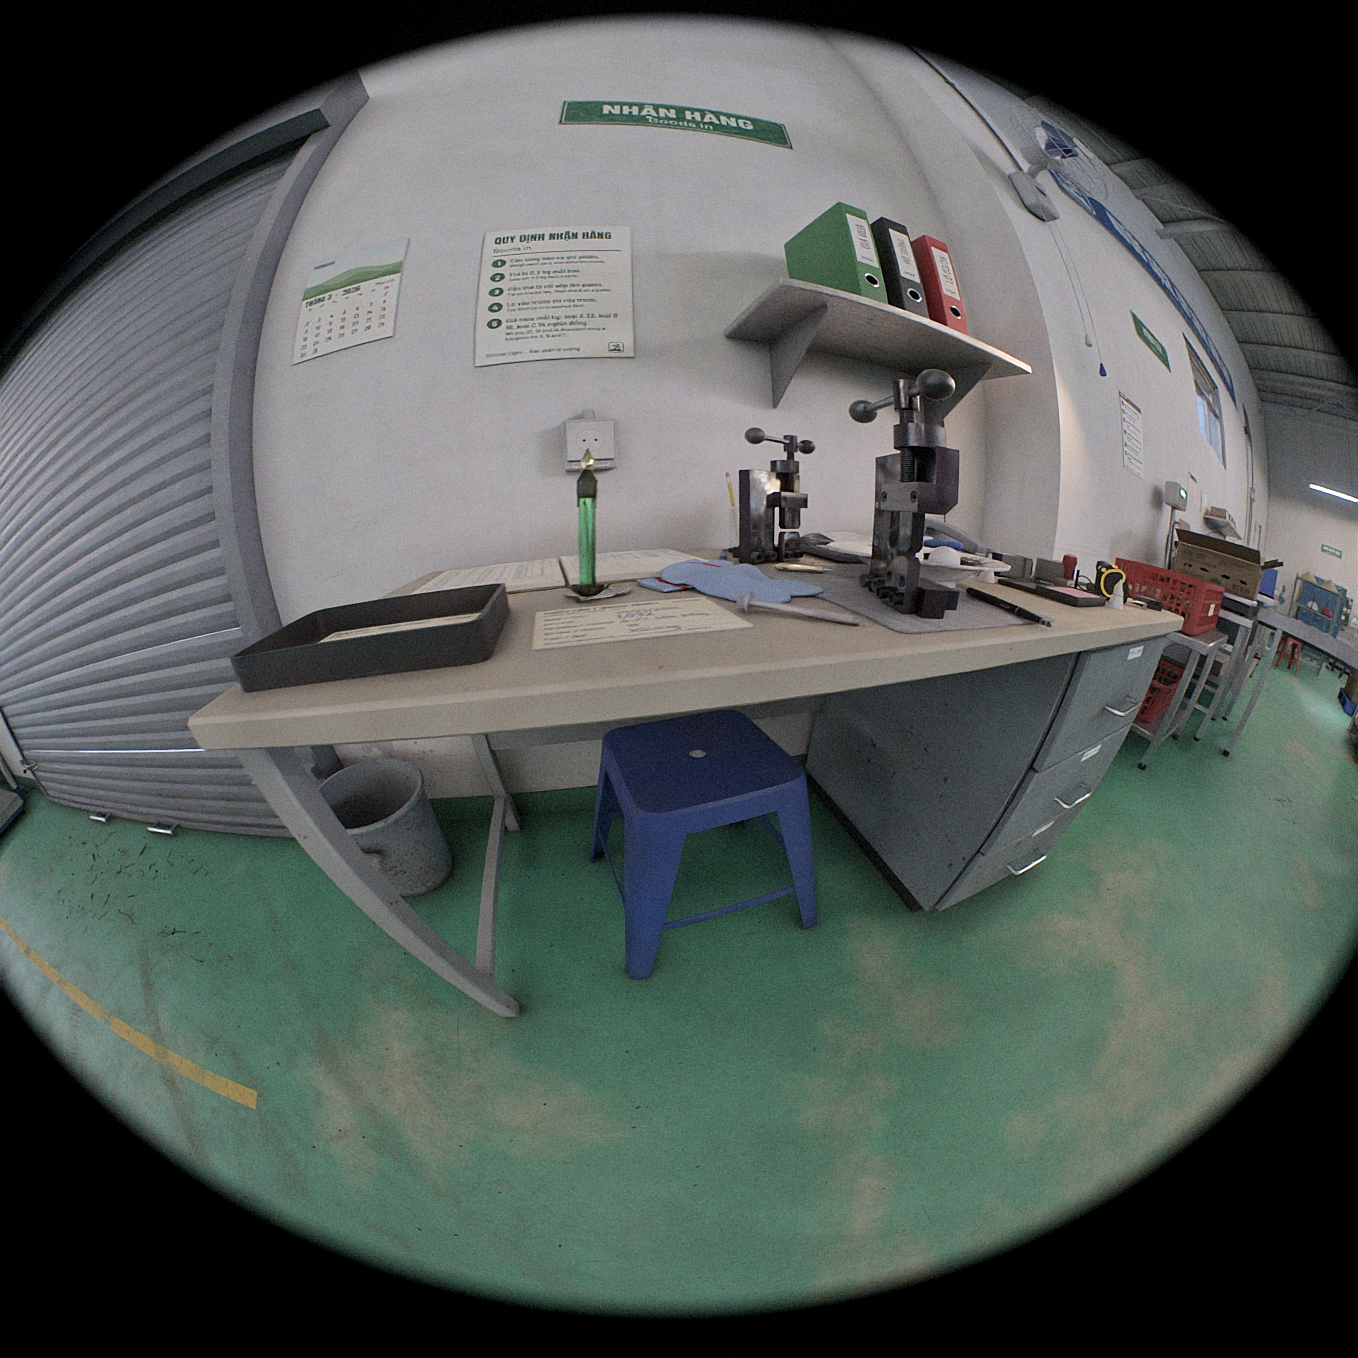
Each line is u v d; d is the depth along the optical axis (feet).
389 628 1.051
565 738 2.973
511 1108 0.997
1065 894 1.966
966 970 1.668
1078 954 1.426
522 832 3.254
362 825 2.636
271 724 0.596
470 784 3.240
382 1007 1.483
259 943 1.611
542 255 1.544
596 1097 1.141
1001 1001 1.349
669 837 1.672
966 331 1.523
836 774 3.214
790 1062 1.324
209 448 1.450
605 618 1.072
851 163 1.081
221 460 1.461
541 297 1.731
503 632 1.006
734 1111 1.044
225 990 1.074
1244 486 4.804
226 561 1.770
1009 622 0.996
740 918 2.408
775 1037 1.505
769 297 1.462
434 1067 1.162
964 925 2.020
